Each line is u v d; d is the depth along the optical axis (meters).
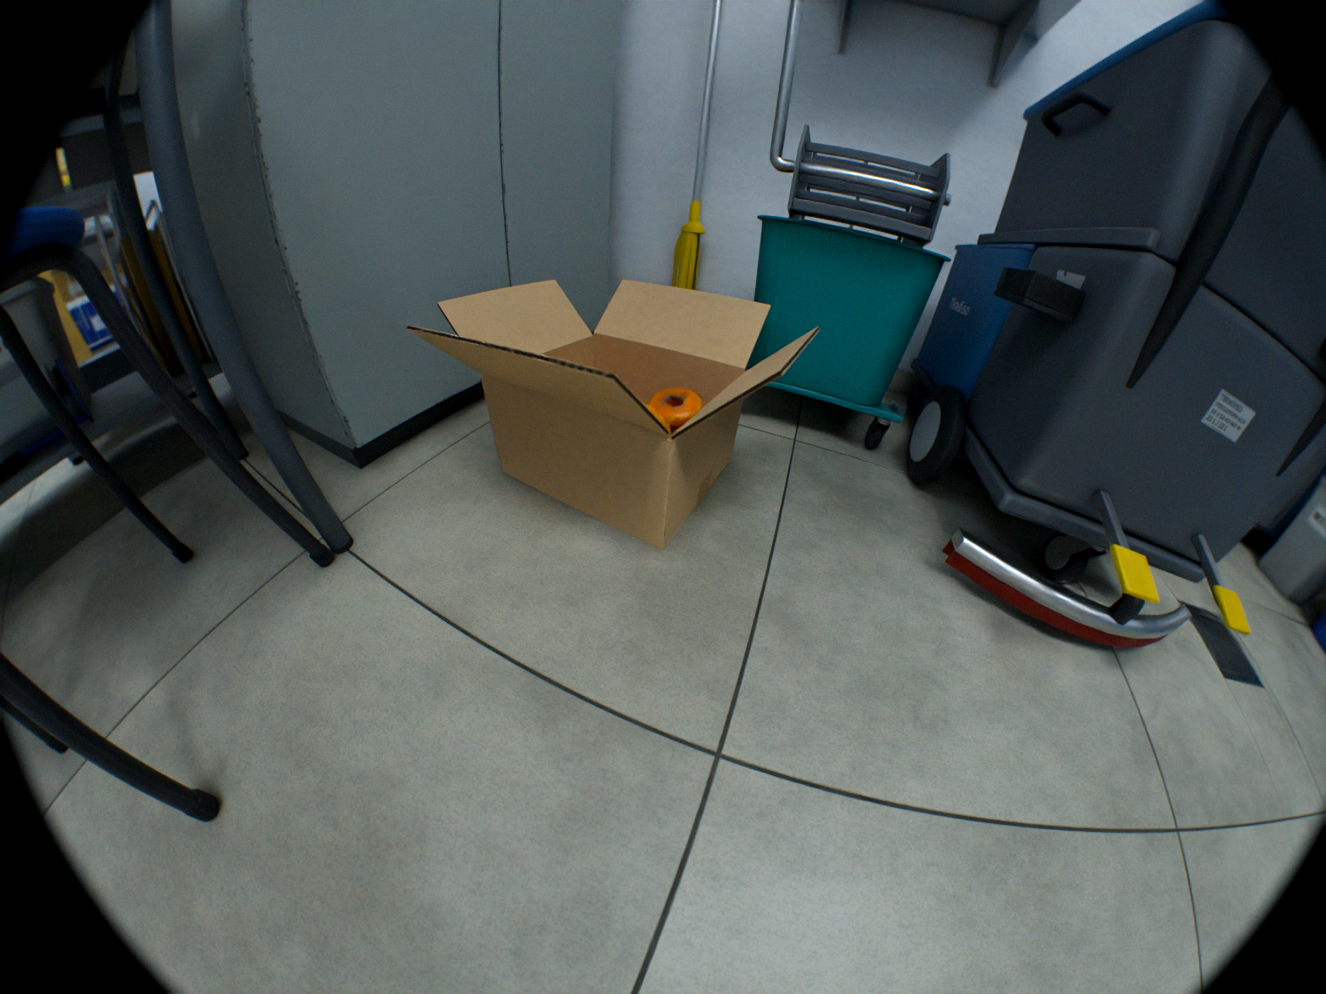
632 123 0.860
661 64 0.730
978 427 0.484
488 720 0.269
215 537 0.344
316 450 0.541
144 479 0.391
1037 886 0.159
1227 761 0.175
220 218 0.282
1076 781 0.224
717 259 1.049
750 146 0.817
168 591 0.258
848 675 0.338
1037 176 0.369
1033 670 0.335
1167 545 0.301
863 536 0.512
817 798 0.244
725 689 0.321
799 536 0.500
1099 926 0.112
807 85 0.670
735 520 0.515
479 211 0.526
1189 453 0.239
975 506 0.606
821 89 0.666
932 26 0.469
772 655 0.354
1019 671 0.335
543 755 0.255
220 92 0.153
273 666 0.248
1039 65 0.419
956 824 0.216
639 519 0.444
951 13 0.430
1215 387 0.194
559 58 0.494
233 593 0.292
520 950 0.141
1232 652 0.308
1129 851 0.153
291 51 0.160
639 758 0.264
